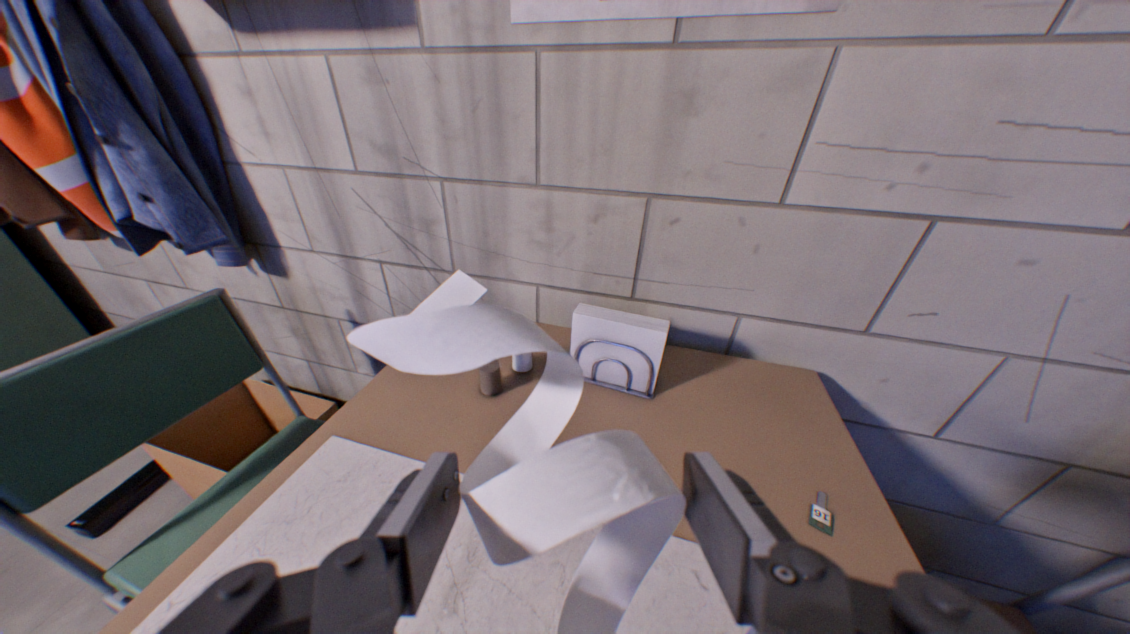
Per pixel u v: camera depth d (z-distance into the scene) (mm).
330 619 58
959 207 494
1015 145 447
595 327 553
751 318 662
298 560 365
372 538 75
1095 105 412
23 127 736
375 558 70
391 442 495
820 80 468
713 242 611
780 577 63
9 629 887
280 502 416
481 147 642
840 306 606
